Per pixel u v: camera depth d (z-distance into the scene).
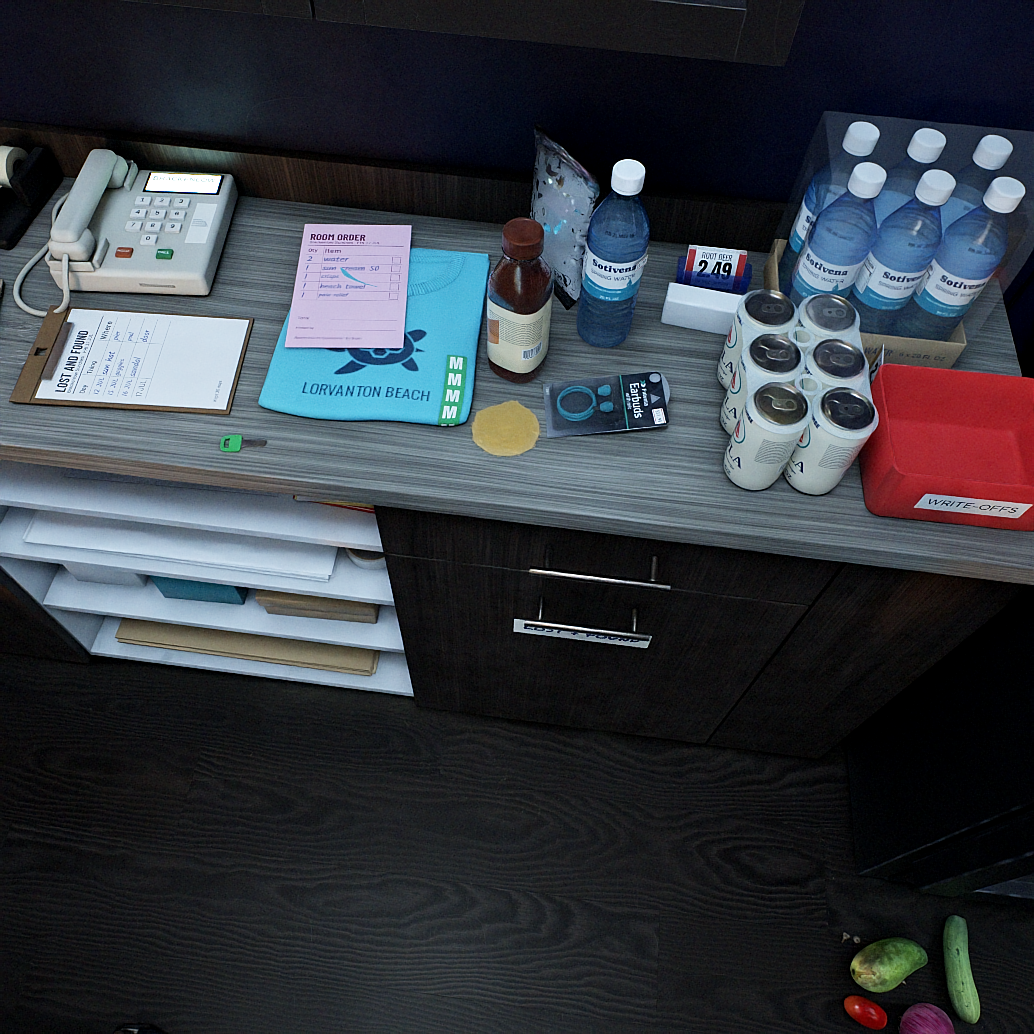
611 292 0.963
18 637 1.563
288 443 0.957
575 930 1.522
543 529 0.999
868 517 0.929
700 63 0.956
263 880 1.550
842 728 1.439
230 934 1.502
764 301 0.930
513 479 0.941
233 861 1.565
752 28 0.714
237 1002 1.449
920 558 0.912
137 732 1.683
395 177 1.114
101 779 1.634
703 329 1.062
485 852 1.586
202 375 0.997
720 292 1.044
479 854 1.584
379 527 1.043
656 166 1.073
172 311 1.056
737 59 0.737
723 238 1.132
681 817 1.630
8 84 1.088
